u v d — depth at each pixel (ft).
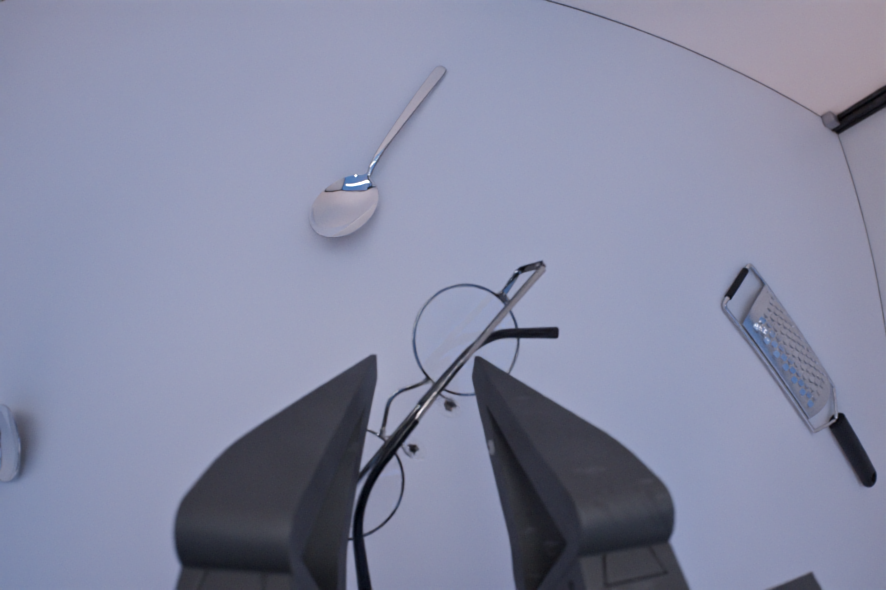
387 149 0.843
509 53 0.990
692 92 1.204
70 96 0.598
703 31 1.158
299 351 0.732
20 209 0.544
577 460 0.254
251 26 0.772
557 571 0.239
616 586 0.201
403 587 0.724
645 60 1.159
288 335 0.729
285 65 0.791
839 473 1.174
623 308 0.970
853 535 1.173
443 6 0.951
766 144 1.295
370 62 0.860
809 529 1.092
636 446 0.927
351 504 0.317
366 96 0.845
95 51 0.624
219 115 0.729
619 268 0.984
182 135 0.696
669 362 0.990
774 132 1.332
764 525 1.028
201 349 0.670
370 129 0.837
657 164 1.085
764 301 1.081
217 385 0.672
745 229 1.165
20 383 0.519
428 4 0.938
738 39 1.169
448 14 0.952
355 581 0.698
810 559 1.081
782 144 1.336
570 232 0.955
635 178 1.048
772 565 1.023
